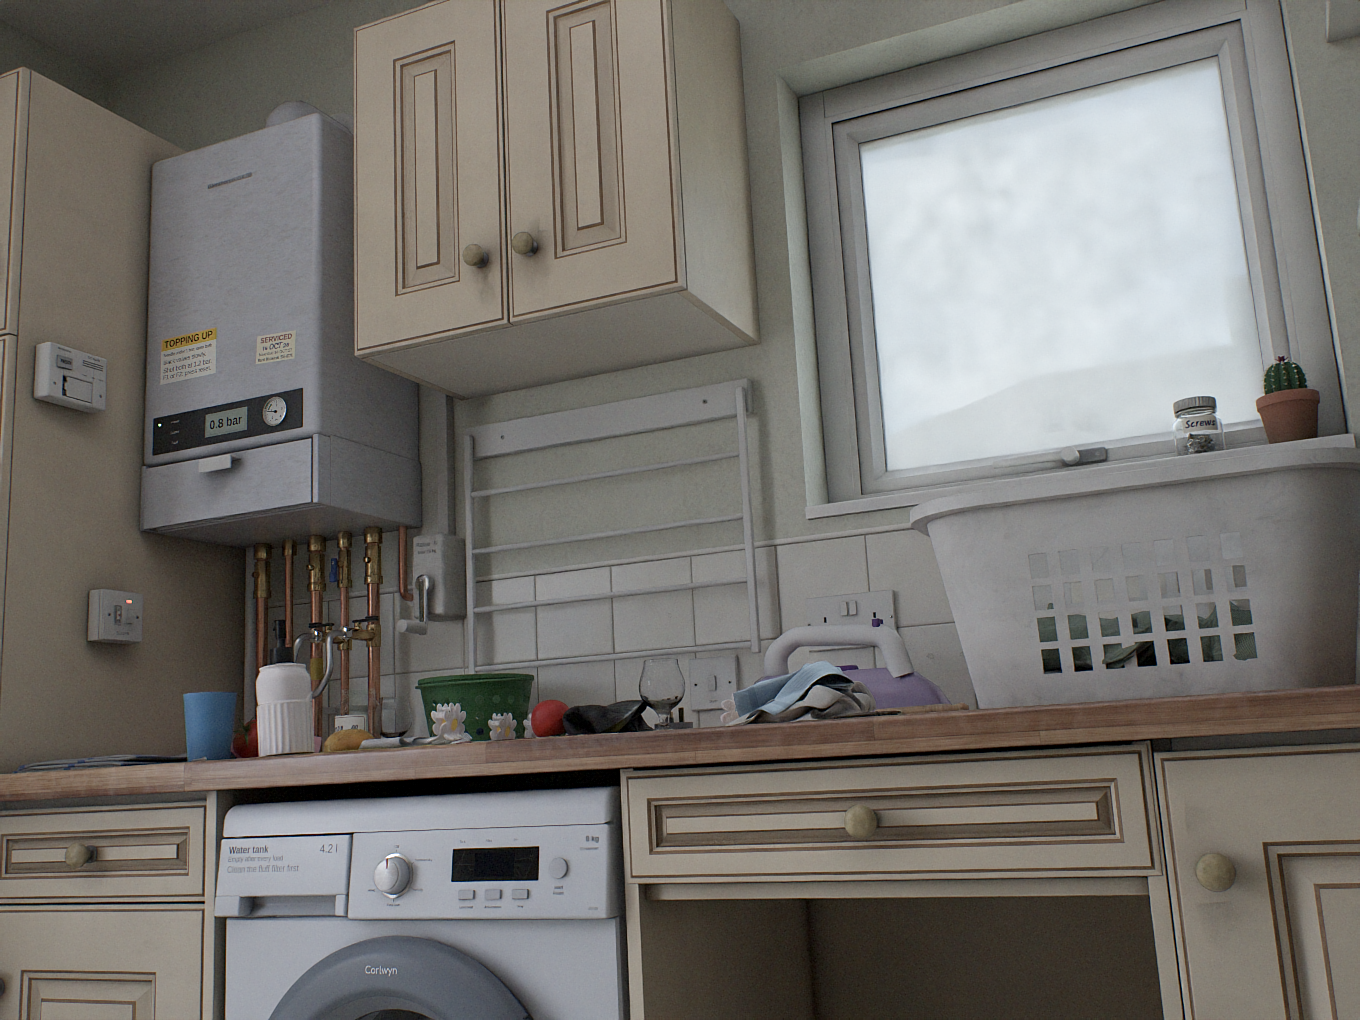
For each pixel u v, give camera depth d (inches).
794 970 76.87
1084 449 82.37
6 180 87.68
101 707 88.05
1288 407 74.02
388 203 86.90
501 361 88.70
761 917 73.38
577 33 82.74
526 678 84.77
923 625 80.48
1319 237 77.07
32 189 88.38
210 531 94.27
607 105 81.32
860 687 64.06
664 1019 61.21
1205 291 81.91
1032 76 87.97
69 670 86.11
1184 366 81.72
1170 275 82.95
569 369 91.23
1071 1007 73.04
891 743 55.47
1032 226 87.15
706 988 65.75
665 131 78.83
